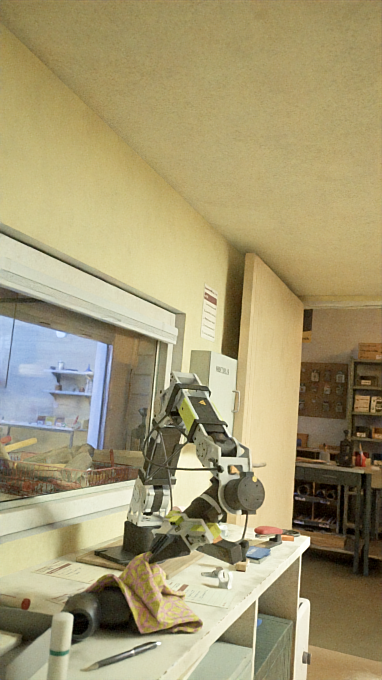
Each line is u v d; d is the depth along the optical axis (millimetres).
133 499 1331
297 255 2468
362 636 3190
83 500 1460
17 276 1163
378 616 3548
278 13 1003
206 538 921
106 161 1454
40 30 1102
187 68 1186
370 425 6510
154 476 1301
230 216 2050
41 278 1233
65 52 1165
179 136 1483
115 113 1393
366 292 3049
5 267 1127
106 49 1145
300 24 1027
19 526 1230
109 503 1582
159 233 1751
